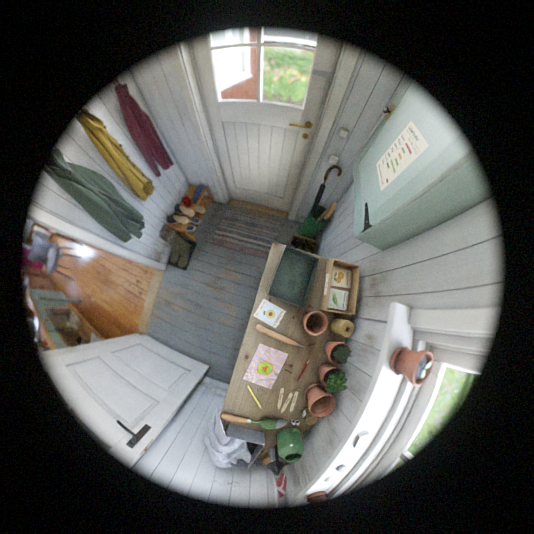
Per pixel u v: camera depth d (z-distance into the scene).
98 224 0.577
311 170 0.874
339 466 0.161
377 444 0.163
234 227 1.570
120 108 0.331
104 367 0.532
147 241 1.083
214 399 0.909
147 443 0.260
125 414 0.341
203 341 1.301
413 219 0.263
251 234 1.555
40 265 1.200
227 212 1.608
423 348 0.227
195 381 0.910
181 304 1.375
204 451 0.409
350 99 0.353
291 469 0.320
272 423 0.428
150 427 0.352
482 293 0.094
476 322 0.091
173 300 1.381
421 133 0.147
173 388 0.736
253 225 1.579
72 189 0.303
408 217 0.268
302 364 0.499
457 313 0.139
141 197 0.795
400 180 0.248
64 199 0.308
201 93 0.483
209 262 1.481
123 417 0.317
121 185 0.644
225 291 1.420
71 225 0.392
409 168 0.211
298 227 1.595
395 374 0.218
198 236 1.545
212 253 1.504
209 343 1.299
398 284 0.351
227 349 1.292
